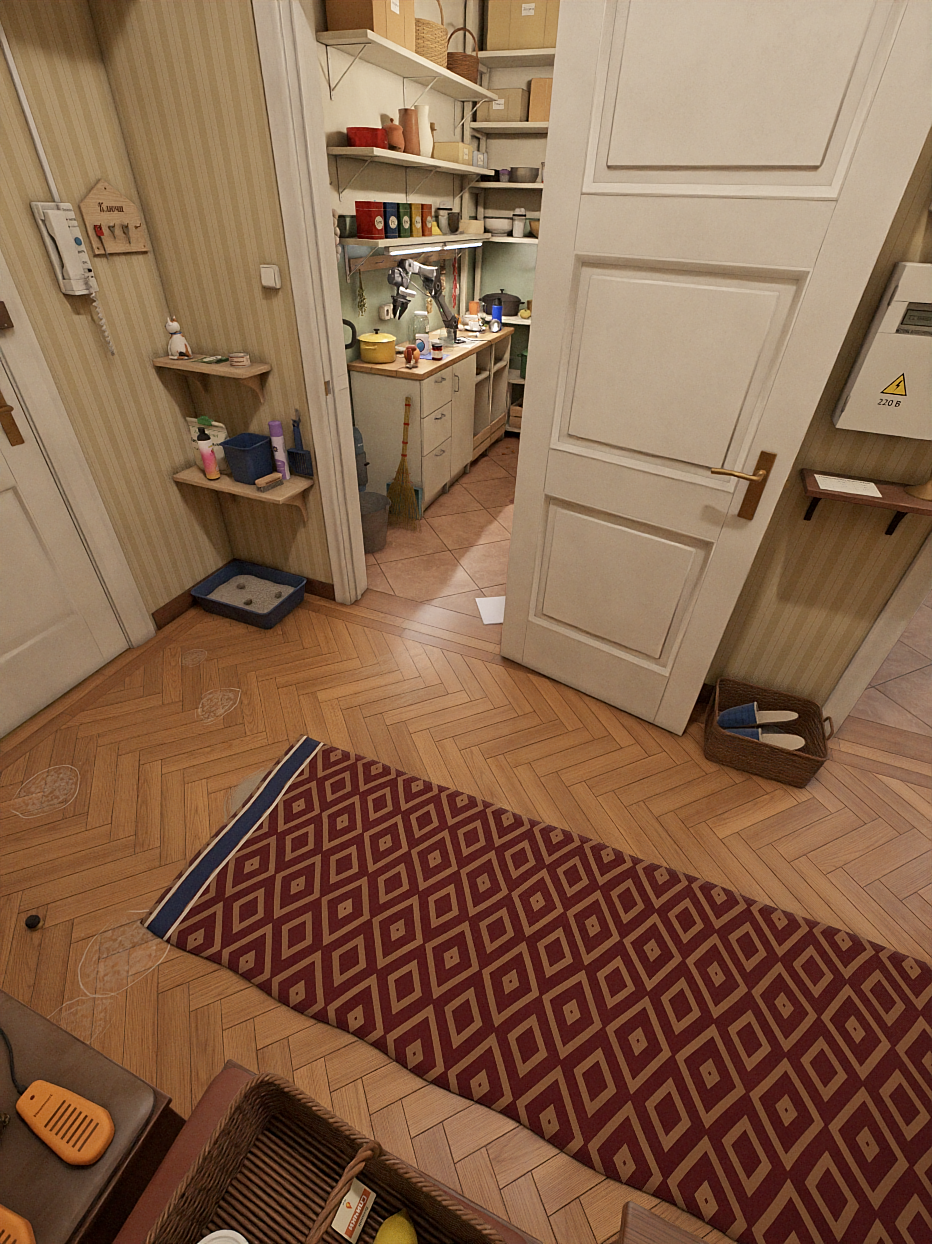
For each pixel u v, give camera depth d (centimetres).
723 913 152.3
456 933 146.3
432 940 144.8
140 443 214.7
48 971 136.6
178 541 244.0
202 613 256.1
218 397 226.1
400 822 172.1
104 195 178.9
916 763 197.7
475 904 152.6
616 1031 129.9
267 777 183.7
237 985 135.5
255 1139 79.0
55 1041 87.9
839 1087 122.7
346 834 168.3
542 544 196.8
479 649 241.3
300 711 208.9
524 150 376.4
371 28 223.0
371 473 337.8
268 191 173.3
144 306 202.3
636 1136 115.0
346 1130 70.0
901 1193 109.6
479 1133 115.2
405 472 315.7
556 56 125.7
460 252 398.0
